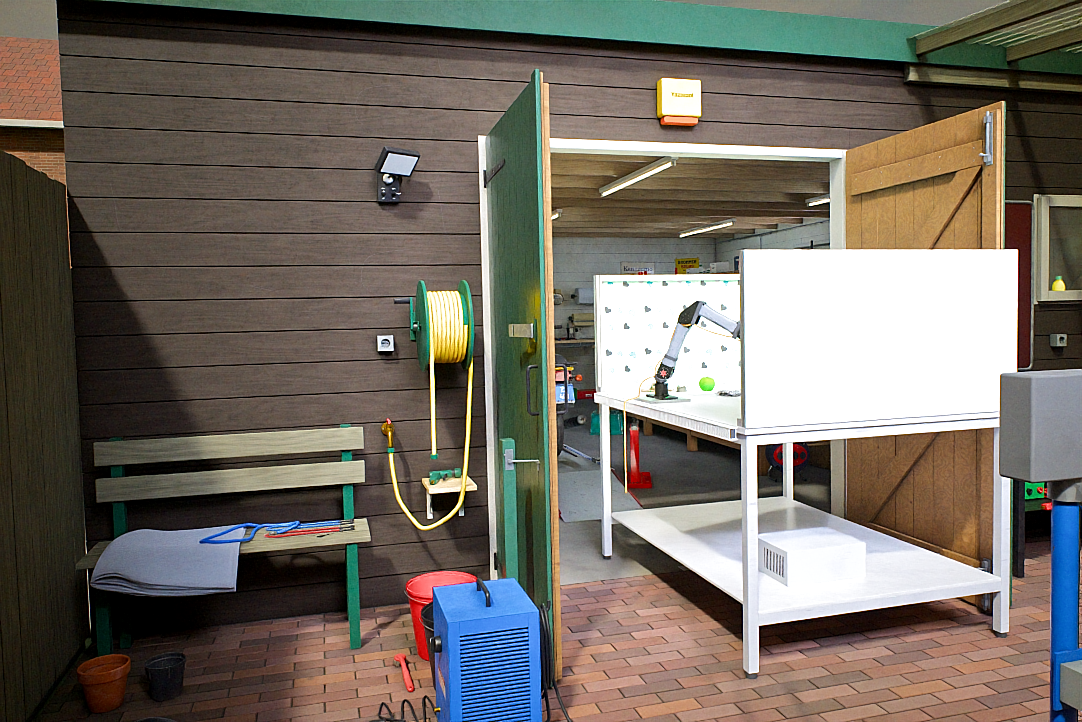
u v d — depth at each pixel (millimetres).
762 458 5993
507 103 3500
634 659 2860
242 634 3178
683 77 3720
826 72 3937
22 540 2479
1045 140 4306
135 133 3108
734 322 3353
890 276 2740
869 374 2735
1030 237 4262
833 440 4125
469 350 3122
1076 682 1320
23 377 2542
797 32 3783
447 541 3515
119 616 3059
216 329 3219
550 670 2321
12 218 2499
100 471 3128
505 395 3233
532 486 2833
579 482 5307
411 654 2962
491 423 3545
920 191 3474
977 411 2867
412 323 3186
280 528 3136
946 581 2925
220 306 3219
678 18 3617
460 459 3514
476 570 3556
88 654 3018
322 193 3307
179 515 3213
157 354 3164
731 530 3680
